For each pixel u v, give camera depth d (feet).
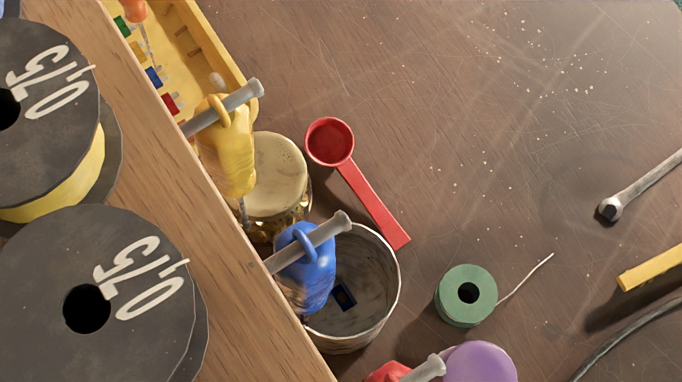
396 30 2.522
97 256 0.985
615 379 2.266
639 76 2.502
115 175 1.159
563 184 2.408
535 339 2.291
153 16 2.510
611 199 2.386
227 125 1.356
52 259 0.983
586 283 2.334
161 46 2.485
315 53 2.497
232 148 1.404
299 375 1.104
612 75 2.501
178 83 2.456
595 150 2.437
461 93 2.474
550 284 2.331
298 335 1.117
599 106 2.473
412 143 2.430
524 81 2.489
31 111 1.029
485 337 2.289
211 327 1.117
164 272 0.981
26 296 0.971
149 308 0.971
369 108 2.455
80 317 1.053
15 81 1.039
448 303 2.225
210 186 1.168
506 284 2.329
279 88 2.465
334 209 2.374
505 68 2.498
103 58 1.214
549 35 2.530
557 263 2.347
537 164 2.422
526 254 2.352
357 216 2.370
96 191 1.152
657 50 2.526
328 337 2.001
